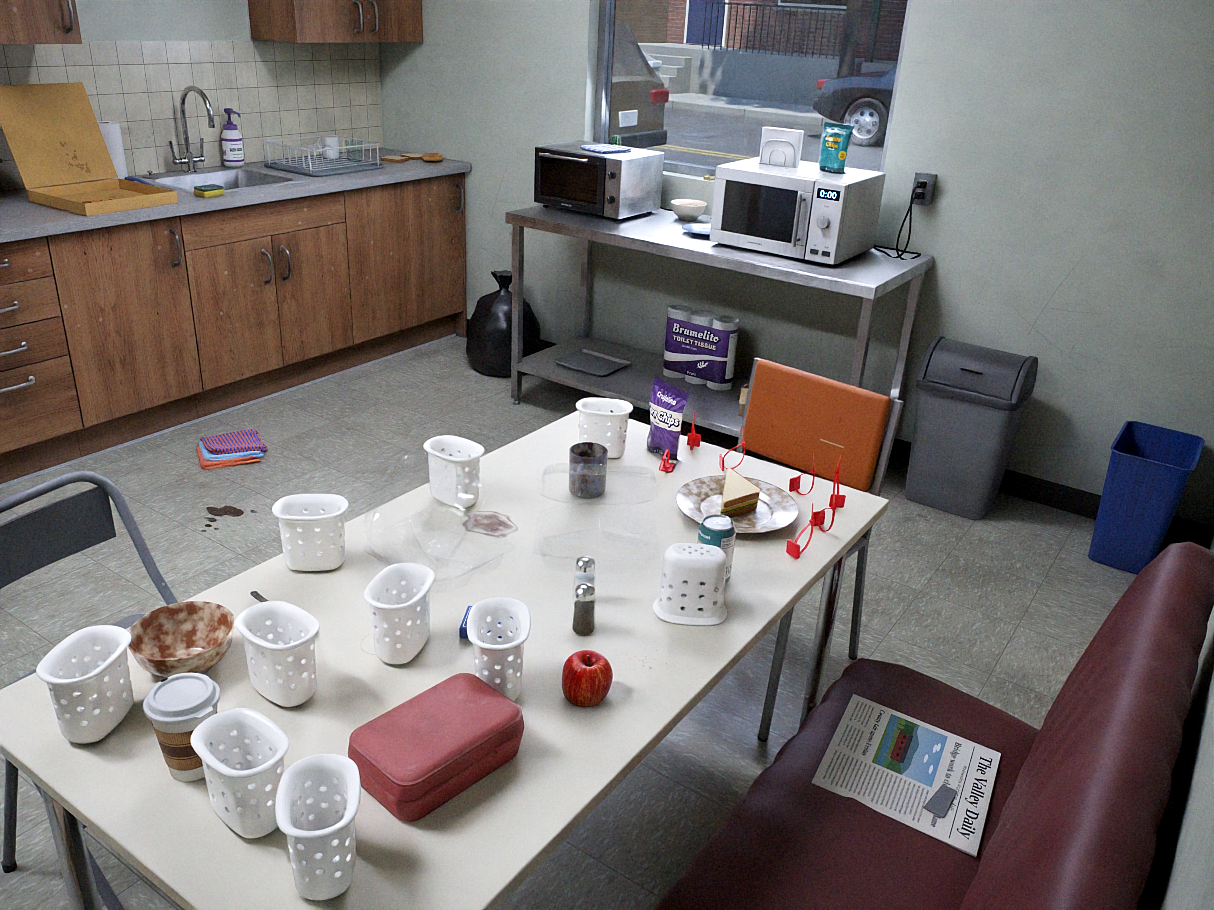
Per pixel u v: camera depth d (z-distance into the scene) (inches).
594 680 55.63
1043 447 145.86
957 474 141.41
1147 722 48.09
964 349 138.36
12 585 115.86
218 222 150.98
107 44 151.94
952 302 146.60
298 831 41.33
